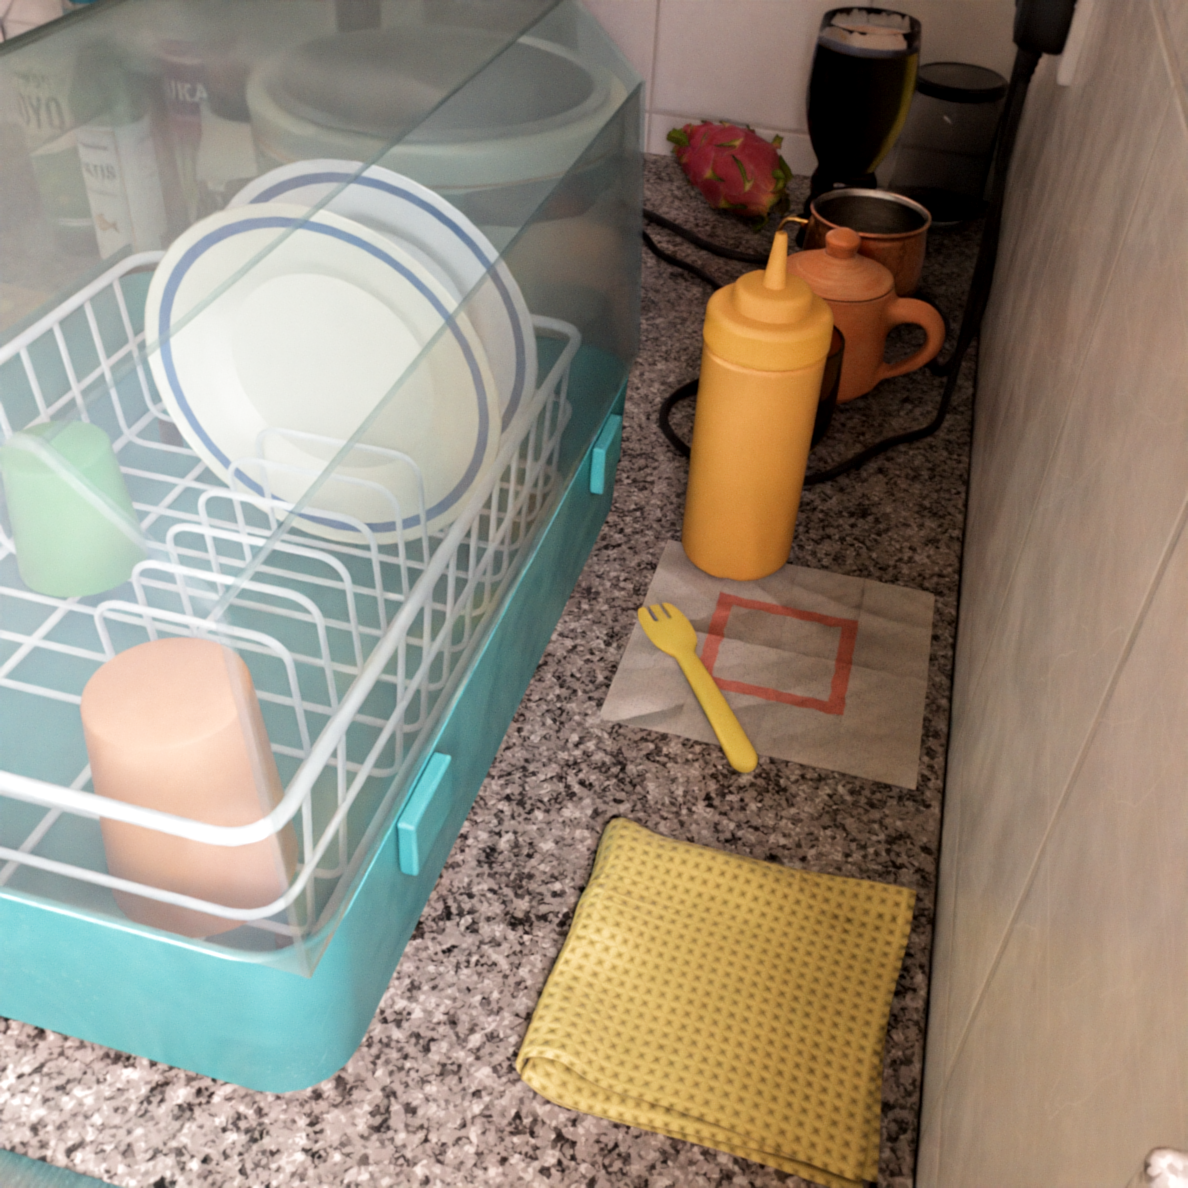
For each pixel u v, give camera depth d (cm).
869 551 78.2
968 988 45.2
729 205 115.1
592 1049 49.6
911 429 89.8
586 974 52.4
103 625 55.6
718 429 68.6
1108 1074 26.6
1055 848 36.0
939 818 61.6
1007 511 62.2
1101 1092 26.9
